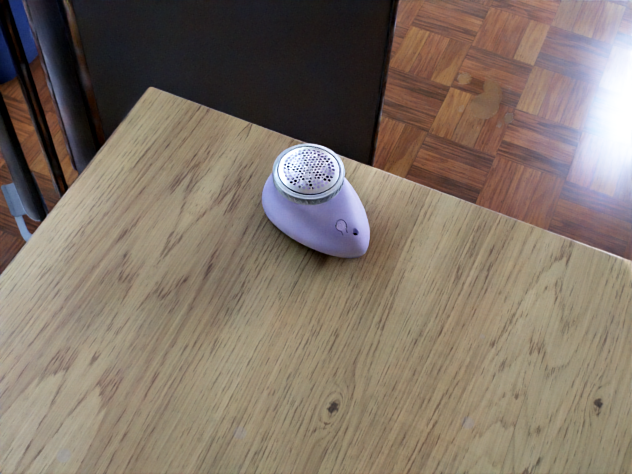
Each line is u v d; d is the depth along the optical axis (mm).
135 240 733
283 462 625
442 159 1793
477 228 753
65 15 899
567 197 1747
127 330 683
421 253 736
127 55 979
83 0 894
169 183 770
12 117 1819
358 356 677
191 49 1018
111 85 1003
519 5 2086
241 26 1027
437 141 1822
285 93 1160
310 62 1135
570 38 2024
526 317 703
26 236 1388
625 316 707
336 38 1123
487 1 2091
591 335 695
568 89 1926
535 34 2028
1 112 993
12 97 1852
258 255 729
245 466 622
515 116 1872
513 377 671
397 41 1997
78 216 745
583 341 692
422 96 1897
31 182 1100
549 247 744
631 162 1807
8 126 1013
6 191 1369
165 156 788
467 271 727
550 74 1951
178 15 969
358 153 1356
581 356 684
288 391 657
